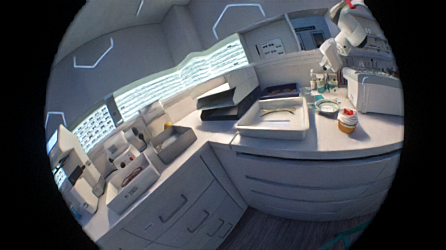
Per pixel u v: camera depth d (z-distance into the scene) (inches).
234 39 79.29
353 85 5.52
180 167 11.05
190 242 9.27
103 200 4.80
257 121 14.06
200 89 22.97
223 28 76.05
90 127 39.22
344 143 4.62
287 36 61.65
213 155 16.21
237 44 81.28
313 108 11.19
